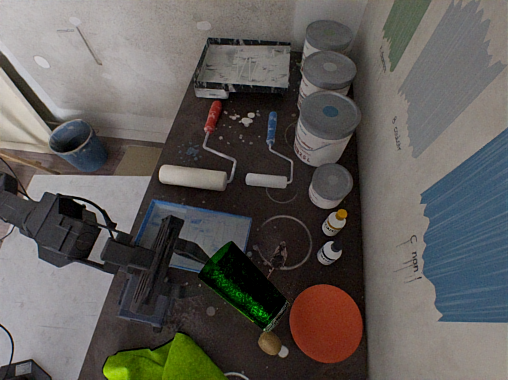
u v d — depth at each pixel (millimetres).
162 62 1191
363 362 505
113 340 523
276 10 914
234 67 885
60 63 1268
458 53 352
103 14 1007
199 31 1029
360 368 500
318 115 626
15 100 1337
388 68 612
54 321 691
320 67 716
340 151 684
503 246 247
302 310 463
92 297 725
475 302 271
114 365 477
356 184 708
